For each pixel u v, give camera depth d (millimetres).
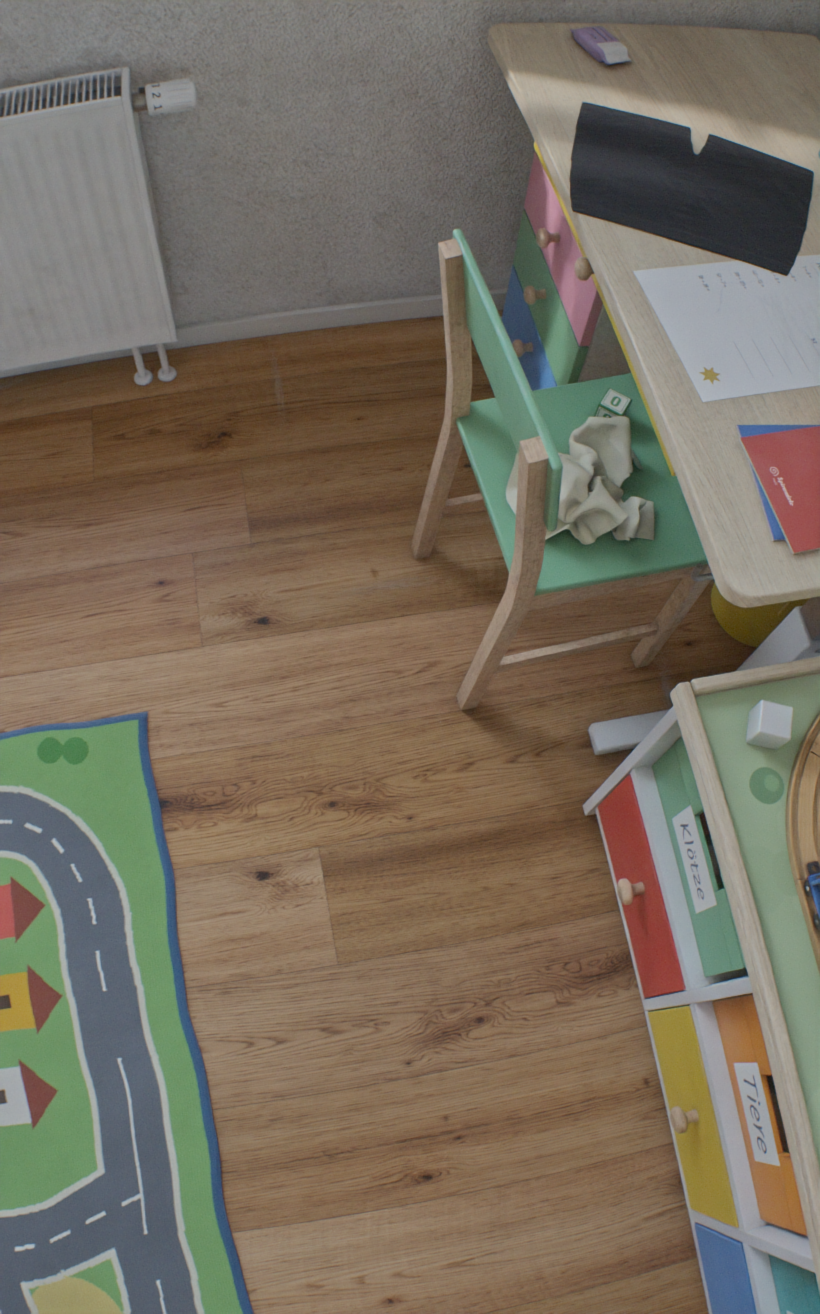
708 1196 1141
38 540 1706
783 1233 973
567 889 1477
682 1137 1228
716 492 958
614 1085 1352
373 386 1873
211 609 1659
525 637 1656
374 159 1566
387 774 1547
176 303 1801
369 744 1567
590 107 1228
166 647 1626
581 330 1396
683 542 1273
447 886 1475
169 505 1744
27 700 1577
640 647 1596
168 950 1413
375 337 1928
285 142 1498
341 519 1742
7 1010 1361
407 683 1614
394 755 1561
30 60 1245
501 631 1319
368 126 1497
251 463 1788
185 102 1281
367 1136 1314
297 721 1580
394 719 1587
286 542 1719
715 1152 1108
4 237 1416
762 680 1053
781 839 991
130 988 1386
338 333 1929
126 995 1381
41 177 1325
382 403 1856
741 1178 1056
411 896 1467
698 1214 1188
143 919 1431
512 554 1254
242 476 1775
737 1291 1052
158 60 1300
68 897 1439
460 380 1267
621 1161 1304
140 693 1590
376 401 1858
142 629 1639
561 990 1412
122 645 1625
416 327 1943
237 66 1341
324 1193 1276
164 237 1640
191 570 1689
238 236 1675
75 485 1758
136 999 1380
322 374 1882
